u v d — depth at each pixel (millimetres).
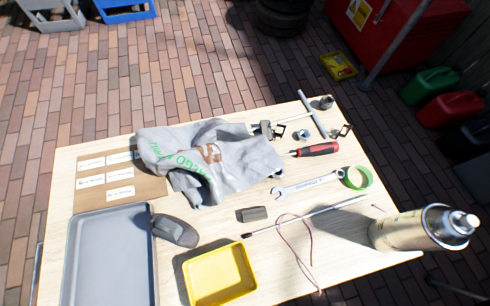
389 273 986
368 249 450
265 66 1559
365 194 495
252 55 1608
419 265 1005
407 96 1411
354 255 444
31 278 934
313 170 527
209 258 430
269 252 442
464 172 1171
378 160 1246
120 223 455
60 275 411
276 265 431
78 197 473
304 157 542
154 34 1680
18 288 913
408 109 1425
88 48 1595
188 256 433
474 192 1146
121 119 1317
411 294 952
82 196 474
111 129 1283
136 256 428
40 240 1001
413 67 1553
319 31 1761
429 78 1282
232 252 437
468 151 1176
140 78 1479
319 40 1711
